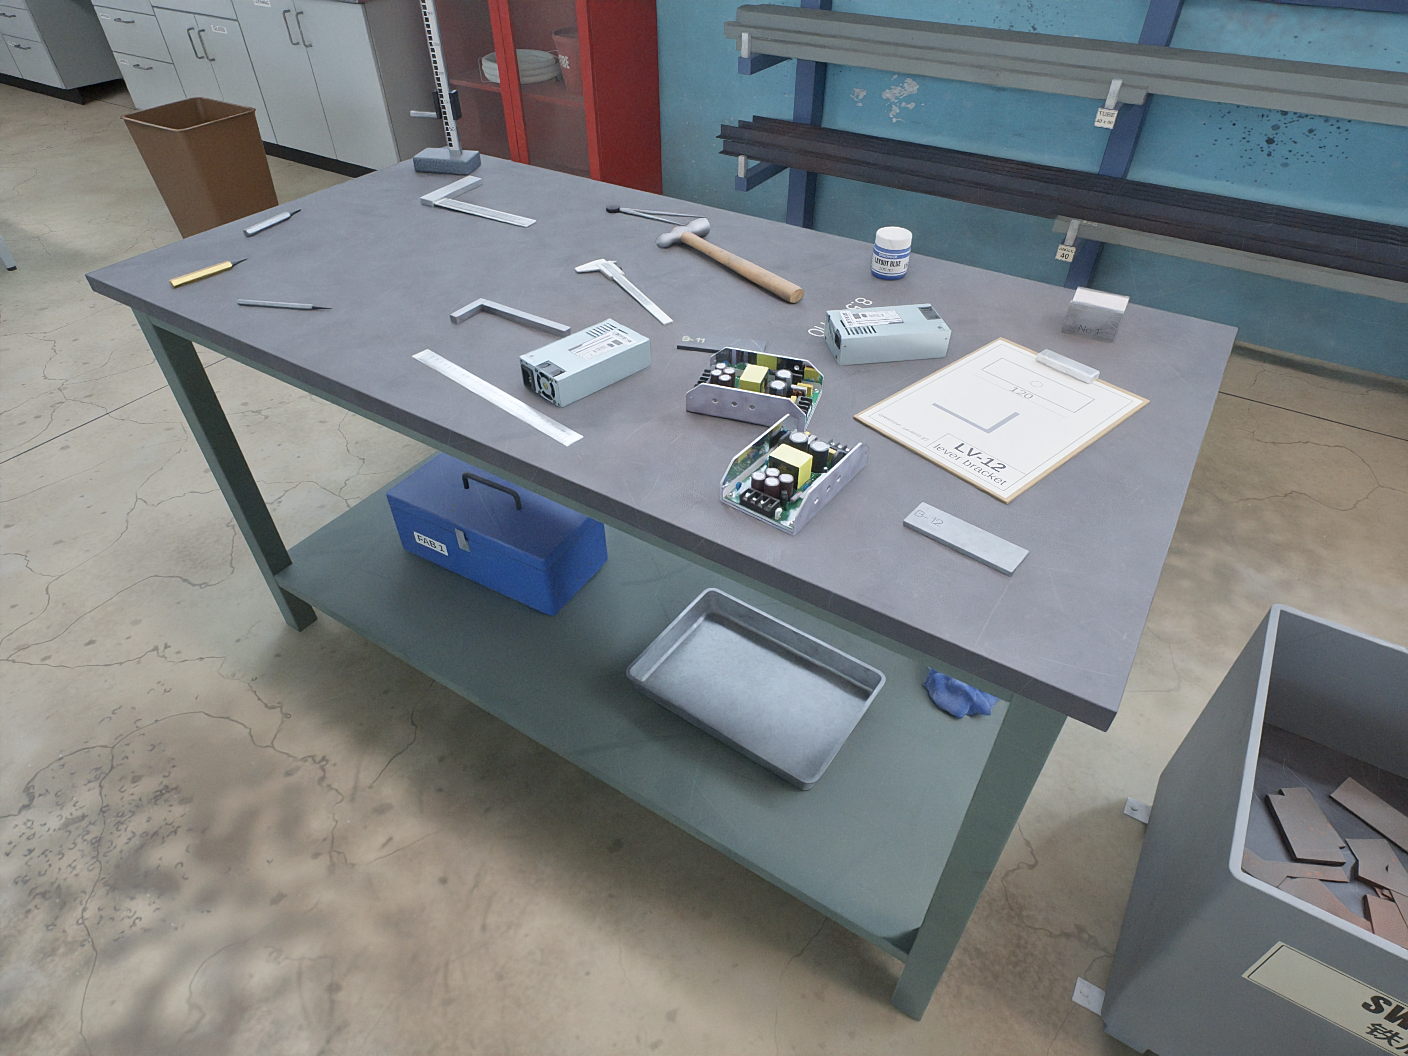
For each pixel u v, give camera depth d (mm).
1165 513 875
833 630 1642
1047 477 922
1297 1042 1009
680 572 1768
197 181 3201
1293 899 895
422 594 1720
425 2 1518
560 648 1609
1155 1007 1124
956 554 827
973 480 912
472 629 1646
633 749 1435
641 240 1432
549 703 1510
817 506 865
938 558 823
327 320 1209
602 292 1278
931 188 2835
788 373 1020
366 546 1833
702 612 1664
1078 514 874
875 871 1270
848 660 1527
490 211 1524
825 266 1349
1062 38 2539
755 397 976
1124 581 798
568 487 929
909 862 1280
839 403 1038
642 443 973
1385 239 2318
